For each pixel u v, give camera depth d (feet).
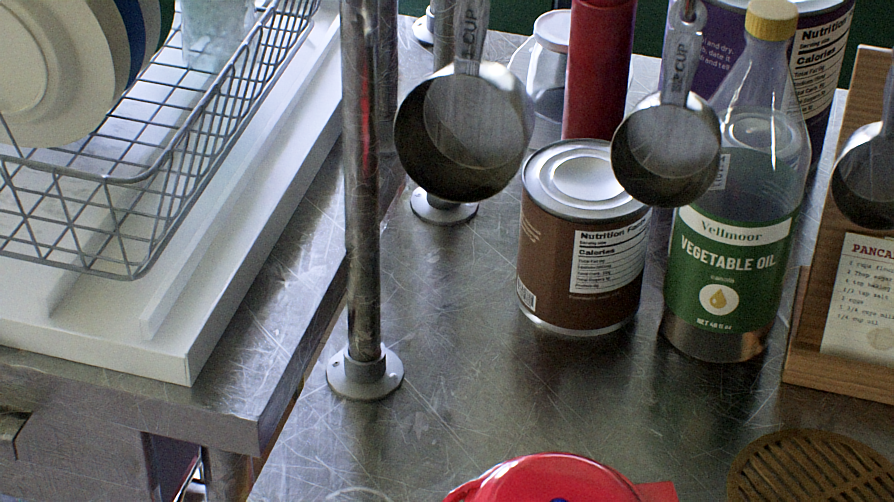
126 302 3.945
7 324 3.802
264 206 4.243
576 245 3.742
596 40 4.206
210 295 3.969
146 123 4.391
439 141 3.220
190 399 3.726
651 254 4.188
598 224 3.696
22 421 3.882
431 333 3.926
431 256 4.162
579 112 4.373
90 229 4.012
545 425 3.684
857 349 3.784
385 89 4.429
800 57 4.160
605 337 3.928
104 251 4.093
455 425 3.678
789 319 3.996
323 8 5.011
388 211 5.358
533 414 3.711
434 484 3.532
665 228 4.277
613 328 3.942
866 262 3.715
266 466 3.564
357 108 3.242
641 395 3.769
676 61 2.856
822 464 3.590
